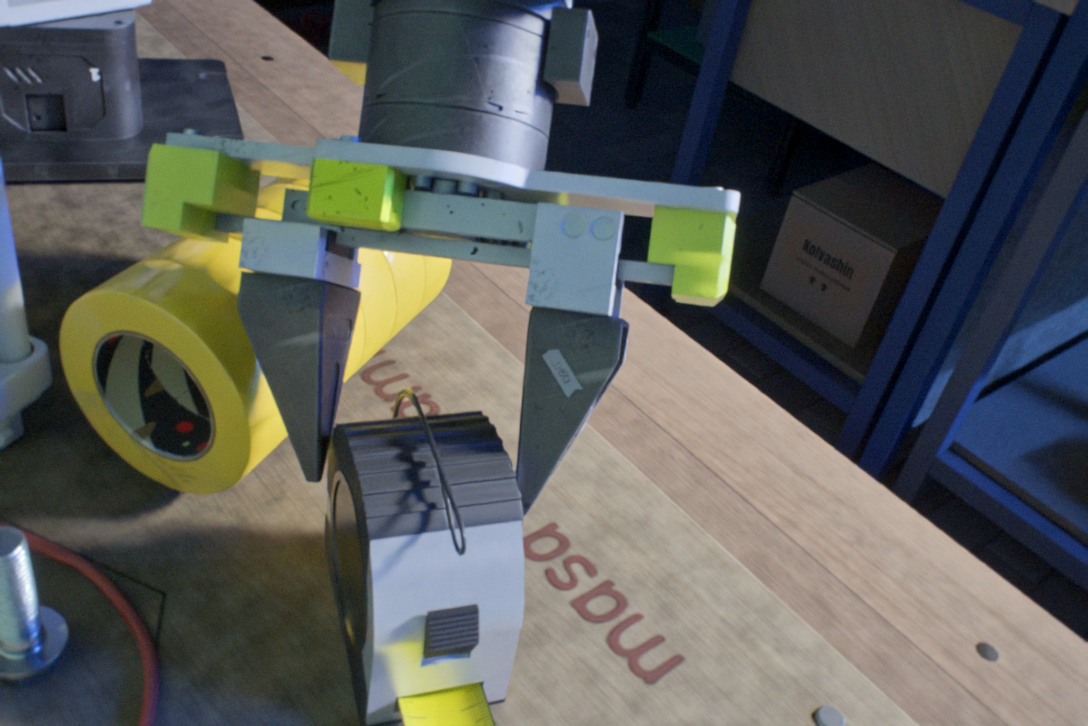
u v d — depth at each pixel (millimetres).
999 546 1737
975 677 363
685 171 1930
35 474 353
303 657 312
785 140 2593
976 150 1479
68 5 484
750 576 368
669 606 351
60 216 480
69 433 371
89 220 482
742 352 2077
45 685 292
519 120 276
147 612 317
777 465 438
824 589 385
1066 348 2073
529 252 288
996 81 1493
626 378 470
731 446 443
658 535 377
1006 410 1776
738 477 428
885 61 1620
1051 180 1408
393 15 276
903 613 382
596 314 282
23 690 290
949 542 416
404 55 272
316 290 293
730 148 2867
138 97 519
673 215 278
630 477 399
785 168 2635
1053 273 1743
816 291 1878
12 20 468
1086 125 1353
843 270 1821
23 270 443
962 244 1572
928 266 1590
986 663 369
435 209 282
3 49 476
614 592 352
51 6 478
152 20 710
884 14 1600
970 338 1568
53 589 318
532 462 294
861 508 424
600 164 2657
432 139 269
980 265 1498
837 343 1861
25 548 268
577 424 288
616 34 3464
